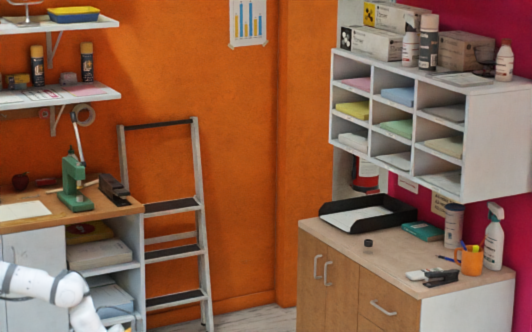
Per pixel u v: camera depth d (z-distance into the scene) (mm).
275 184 5695
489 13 3972
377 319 4046
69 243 4884
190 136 5375
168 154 5340
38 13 4840
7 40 4802
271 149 5628
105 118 5127
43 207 4642
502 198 4033
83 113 5067
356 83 4293
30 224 4439
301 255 4533
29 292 2645
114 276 5123
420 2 4348
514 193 3829
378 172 5814
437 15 3880
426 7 4316
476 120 3655
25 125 4943
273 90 5542
